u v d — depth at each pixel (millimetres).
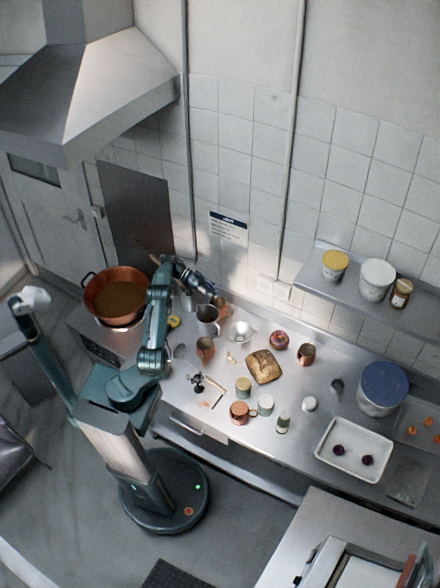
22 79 1311
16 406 2786
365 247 1695
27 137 1214
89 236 2673
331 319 2092
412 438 1879
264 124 1527
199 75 1488
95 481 2499
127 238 2465
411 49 1066
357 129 1359
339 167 1502
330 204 1637
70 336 3214
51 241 3030
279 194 1726
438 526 1597
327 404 1999
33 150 1247
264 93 1427
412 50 1067
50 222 2843
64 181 2393
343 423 1918
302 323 2188
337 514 1654
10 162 2580
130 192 2164
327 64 1240
